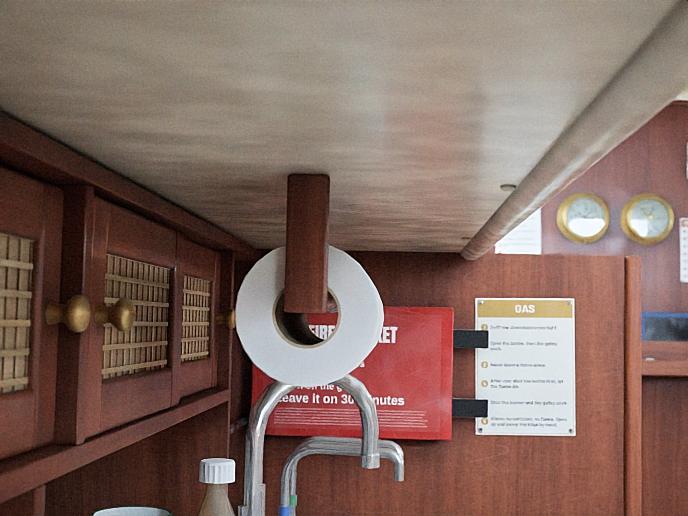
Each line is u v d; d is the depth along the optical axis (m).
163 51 0.357
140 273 0.747
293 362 0.639
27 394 0.538
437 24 0.318
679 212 3.238
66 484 1.109
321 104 0.438
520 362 1.288
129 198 0.670
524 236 3.259
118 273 0.688
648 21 0.310
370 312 0.638
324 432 1.255
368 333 0.637
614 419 1.277
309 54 0.357
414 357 1.254
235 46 0.348
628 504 1.262
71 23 0.325
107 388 0.644
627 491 1.265
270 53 0.356
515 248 3.258
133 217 0.700
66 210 0.592
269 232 1.073
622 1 0.292
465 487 1.282
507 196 0.734
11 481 0.482
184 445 1.105
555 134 0.494
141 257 0.725
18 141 0.473
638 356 1.274
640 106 0.384
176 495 1.101
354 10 0.305
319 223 0.632
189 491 1.101
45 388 0.563
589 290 1.291
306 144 0.537
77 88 0.418
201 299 1.041
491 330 1.293
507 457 1.282
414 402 1.251
